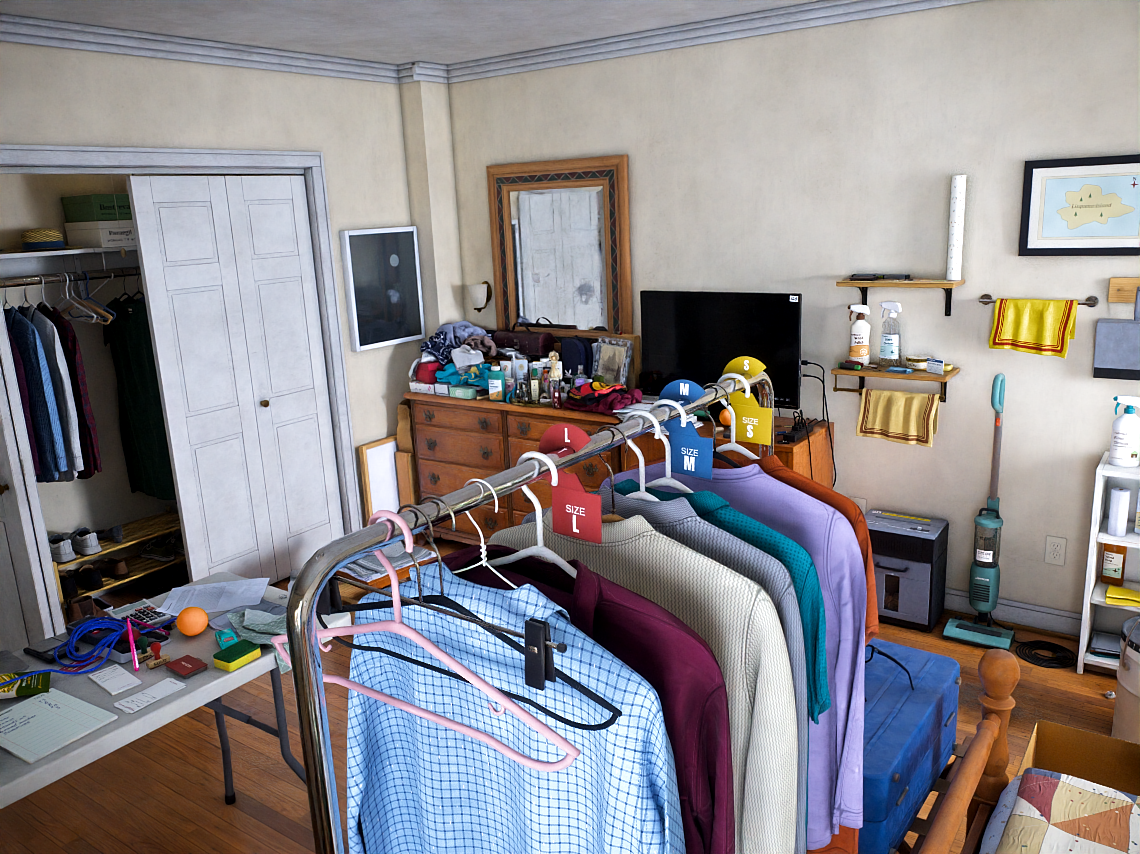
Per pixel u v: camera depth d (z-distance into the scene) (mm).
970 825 1995
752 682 1096
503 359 4684
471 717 1027
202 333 4086
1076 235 3331
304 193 4456
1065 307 3353
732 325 3983
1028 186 3380
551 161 4578
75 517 4396
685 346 4143
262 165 4185
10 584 3281
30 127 3378
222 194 4095
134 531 4436
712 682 968
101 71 3567
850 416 4002
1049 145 3334
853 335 3827
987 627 3679
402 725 1128
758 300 3887
